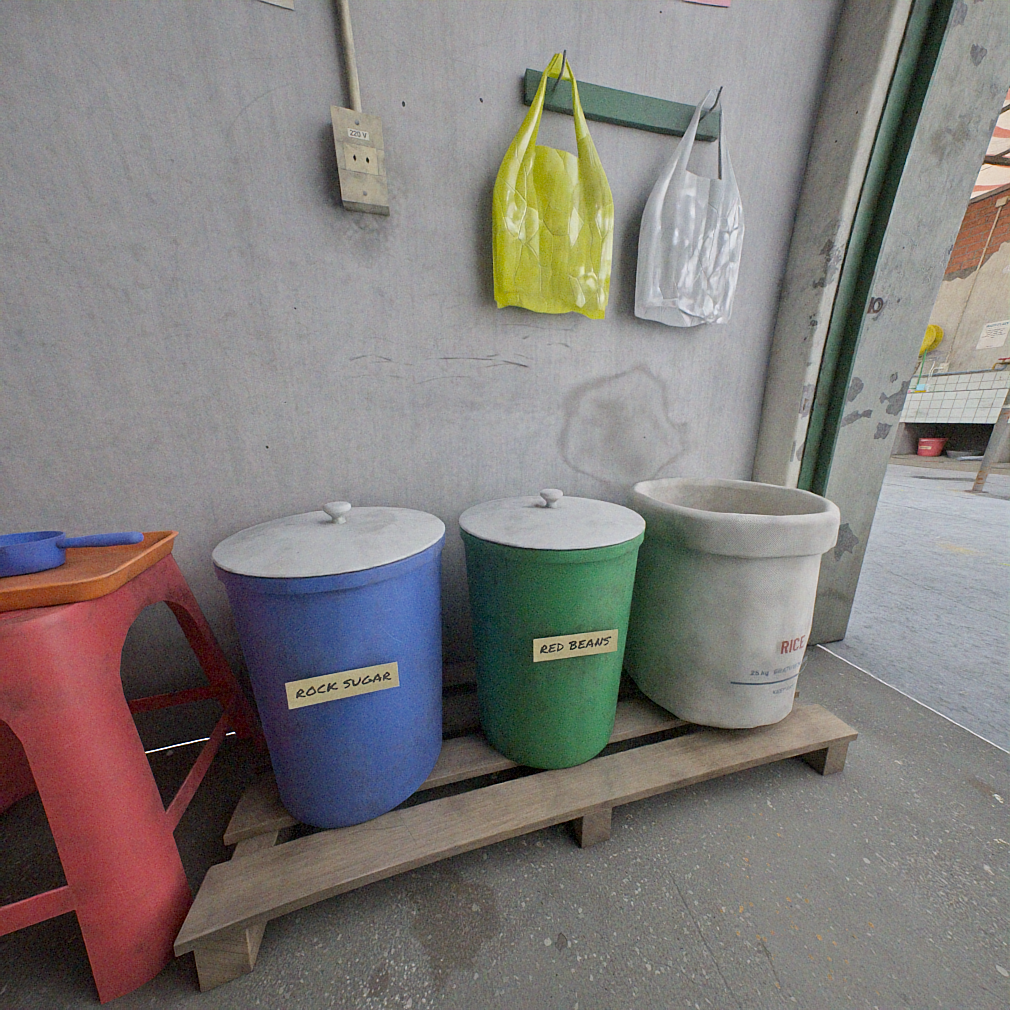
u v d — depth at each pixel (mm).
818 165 864
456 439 828
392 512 649
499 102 704
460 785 733
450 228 730
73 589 467
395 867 536
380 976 504
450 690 874
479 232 744
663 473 985
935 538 2090
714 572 657
